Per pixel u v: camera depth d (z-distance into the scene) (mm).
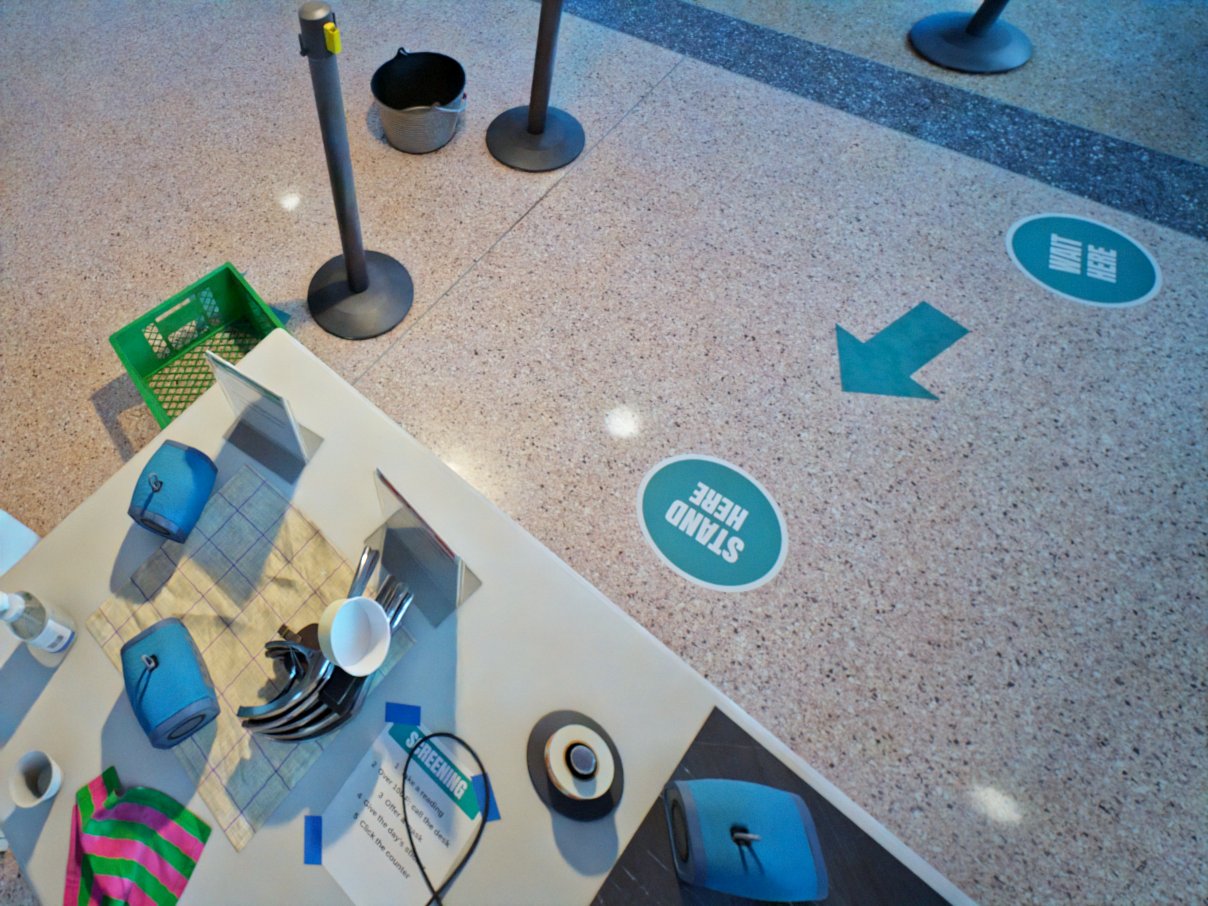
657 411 1835
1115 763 1300
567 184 2342
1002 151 2138
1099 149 2086
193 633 1001
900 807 1312
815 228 2085
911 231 2026
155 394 2111
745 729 836
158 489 1038
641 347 1950
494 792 840
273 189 2556
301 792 871
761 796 726
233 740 915
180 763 910
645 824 799
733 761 819
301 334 2161
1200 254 1846
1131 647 1395
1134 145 2075
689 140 2369
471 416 1911
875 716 1396
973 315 1849
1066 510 1552
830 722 1402
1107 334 1763
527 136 2437
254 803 871
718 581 1580
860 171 2180
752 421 1780
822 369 1829
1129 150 2067
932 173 2132
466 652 932
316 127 2719
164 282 2377
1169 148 2049
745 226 2129
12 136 3006
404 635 955
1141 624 1414
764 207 2159
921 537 1567
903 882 738
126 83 3100
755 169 2251
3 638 1041
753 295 1988
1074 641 1415
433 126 2406
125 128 2911
